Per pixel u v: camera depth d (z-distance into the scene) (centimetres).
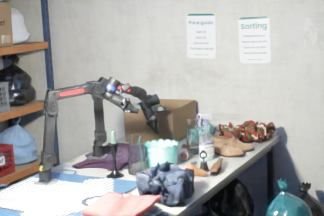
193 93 425.3
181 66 425.8
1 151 425.7
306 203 376.6
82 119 471.3
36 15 473.4
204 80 419.9
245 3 397.3
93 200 283.7
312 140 393.5
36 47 450.5
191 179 297.3
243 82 407.5
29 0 473.8
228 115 416.5
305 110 392.1
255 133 379.6
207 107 422.4
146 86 441.0
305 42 384.4
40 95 485.4
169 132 386.4
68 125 478.3
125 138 400.0
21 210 274.5
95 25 451.1
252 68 403.0
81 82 465.6
